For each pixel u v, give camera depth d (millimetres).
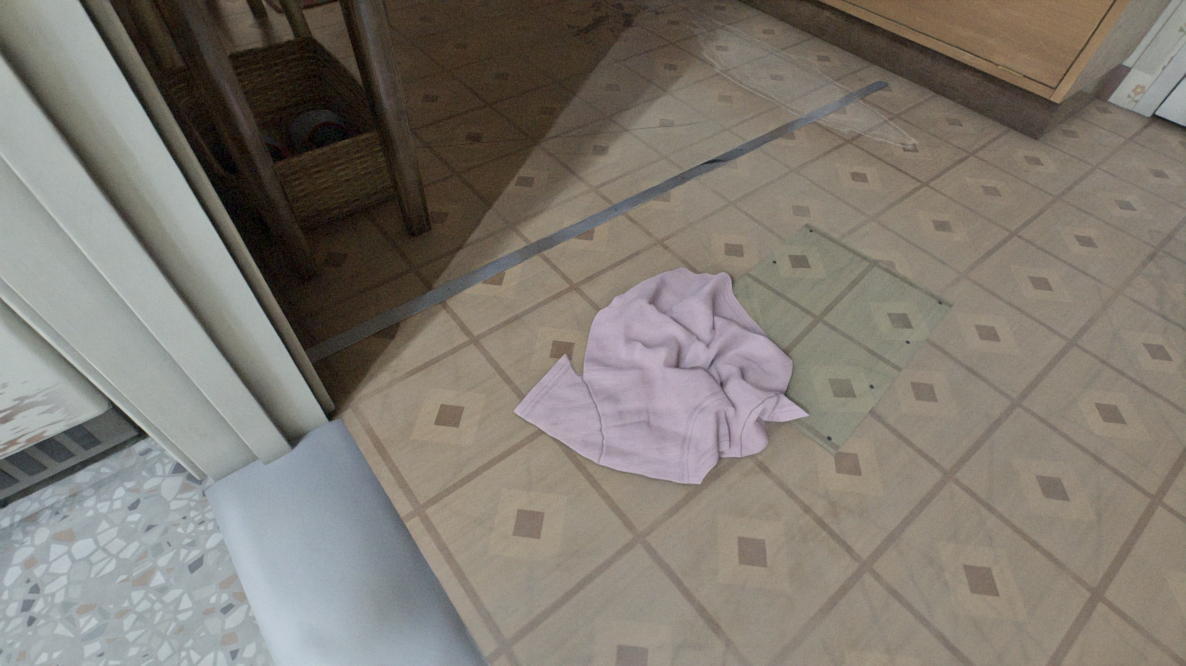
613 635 526
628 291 776
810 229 908
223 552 556
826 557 581
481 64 1201
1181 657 538
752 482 630
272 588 533
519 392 689
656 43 1304
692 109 1127
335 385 683
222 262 454
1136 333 801
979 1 1048
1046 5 977
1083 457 670
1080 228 947
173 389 497
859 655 526
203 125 952
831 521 606
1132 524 620
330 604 526
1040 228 941
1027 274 868
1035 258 893
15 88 310
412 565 552
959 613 553
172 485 595
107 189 375
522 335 745
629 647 521
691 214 920
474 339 737
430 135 1026
